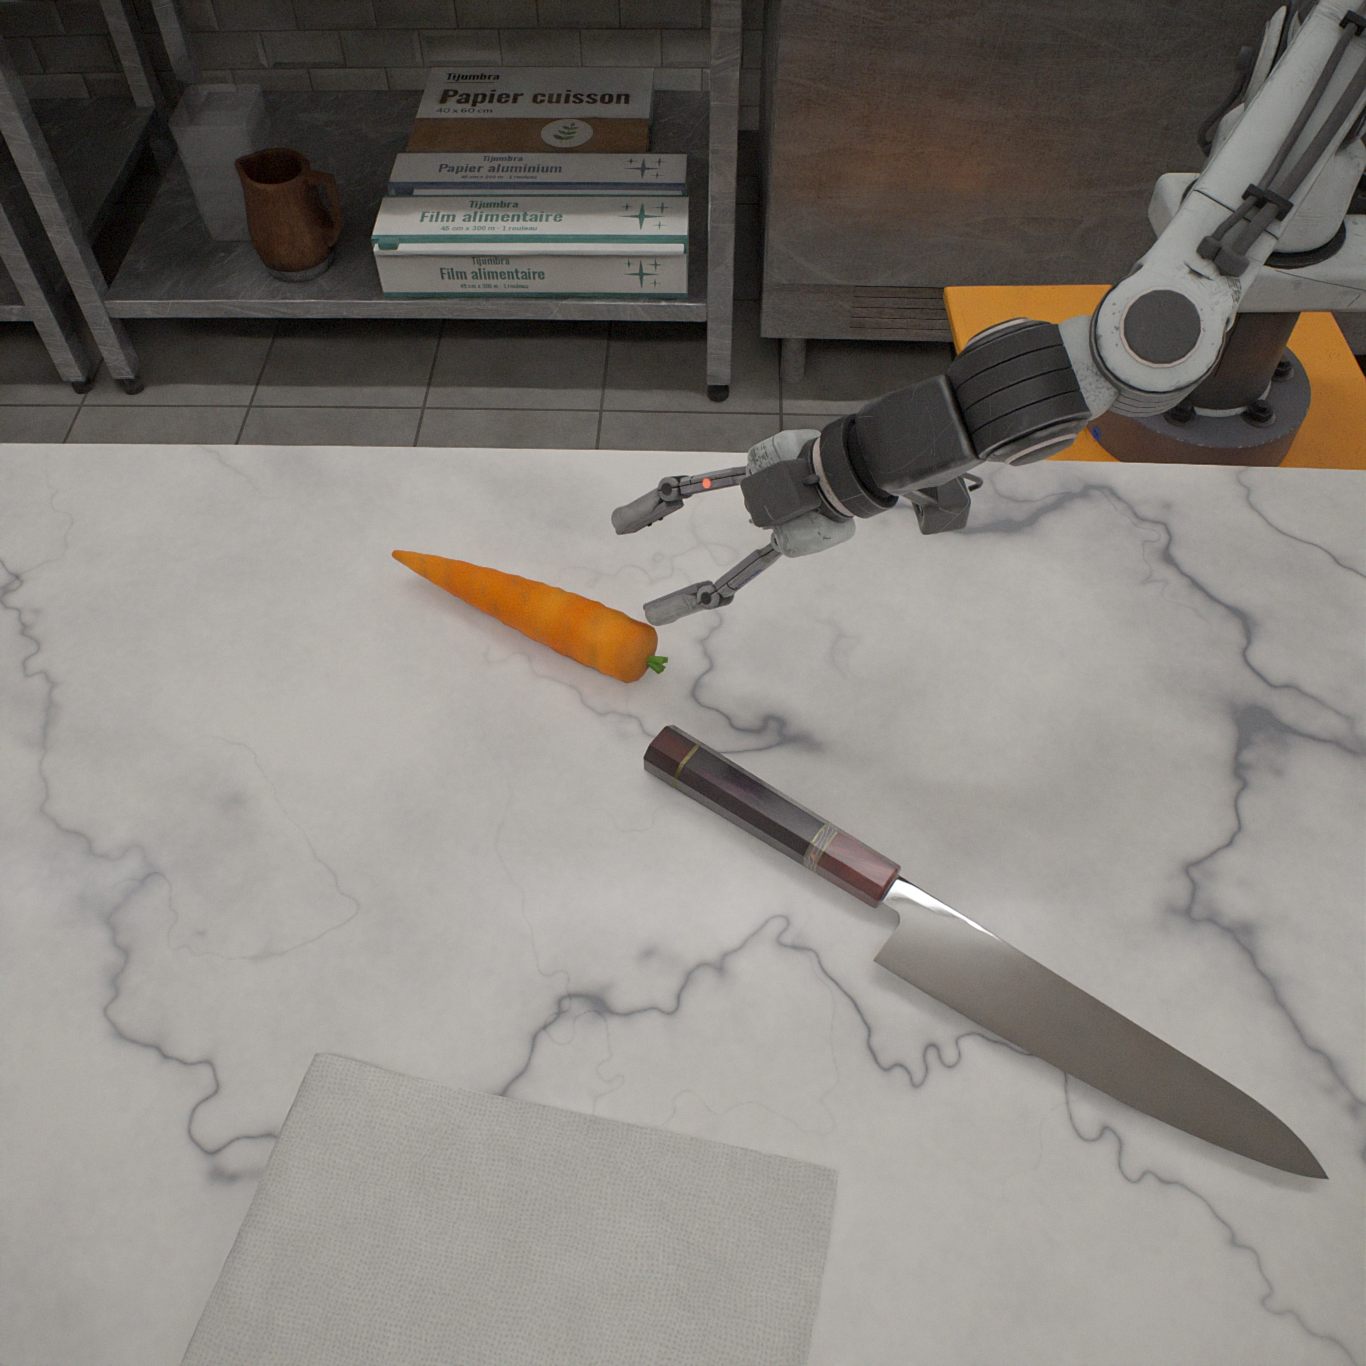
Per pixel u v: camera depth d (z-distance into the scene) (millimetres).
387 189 2162
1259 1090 550
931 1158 536
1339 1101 546
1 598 724
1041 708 670
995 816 633
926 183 1744
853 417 559
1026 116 1655
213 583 728
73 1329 498
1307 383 965
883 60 1603
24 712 676
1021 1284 505
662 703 675
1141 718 666
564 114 2181
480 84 2245
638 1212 523
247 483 775
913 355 2192
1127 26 1549
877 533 744
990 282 1873
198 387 2168
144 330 2262
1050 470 773
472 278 1954
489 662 692
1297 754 651
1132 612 708
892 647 695
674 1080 557
